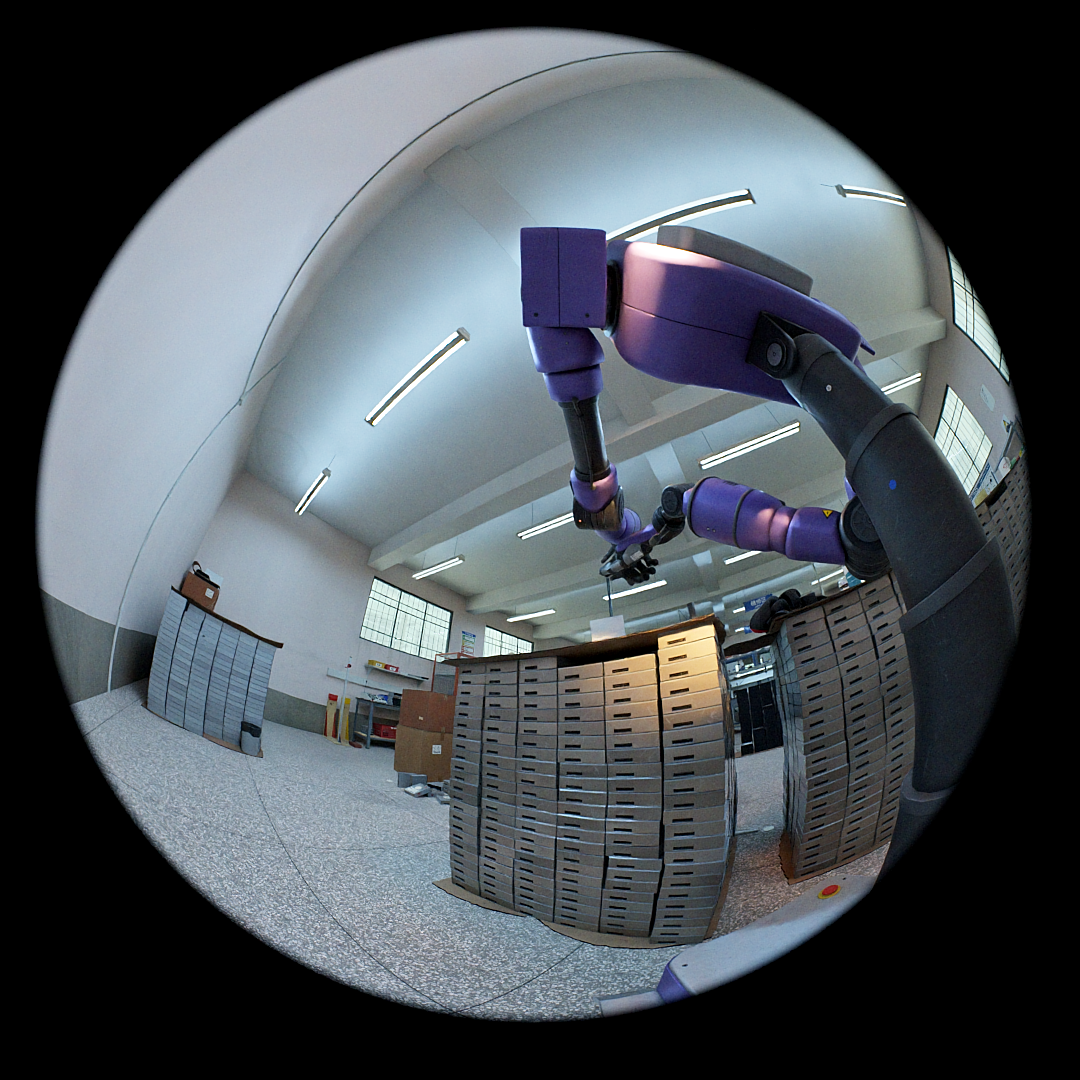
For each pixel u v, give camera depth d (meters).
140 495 0.660
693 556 4.755
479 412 2.953
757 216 1.064
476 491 3.839
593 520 0.729
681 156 0.827
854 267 0.953
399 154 0.598
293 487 3.817
